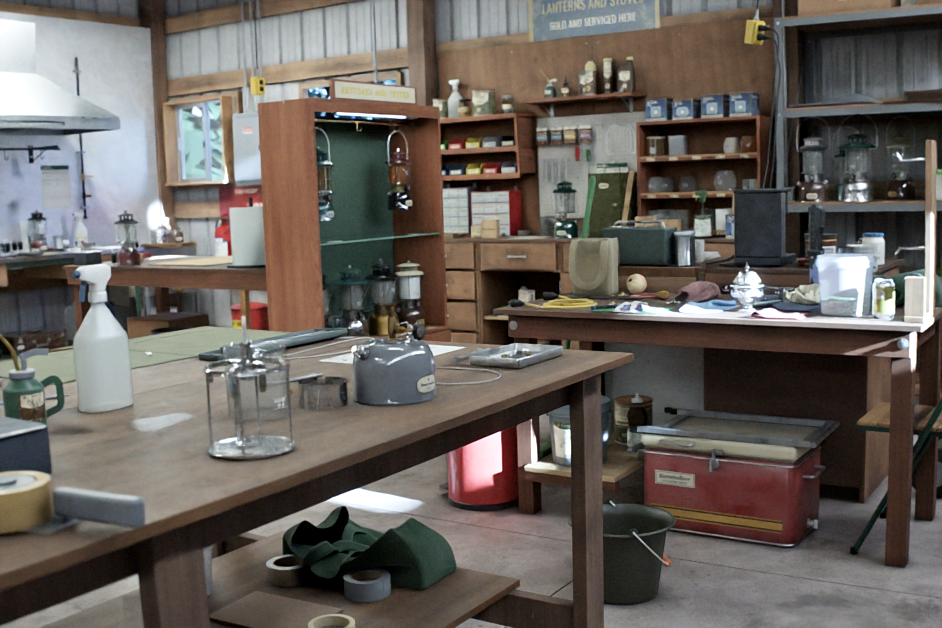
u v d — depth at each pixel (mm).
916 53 5652
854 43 5833
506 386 2060
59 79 7946
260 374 1534
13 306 7852
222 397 2036
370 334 5354
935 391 3626
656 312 3590
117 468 1512
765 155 5948
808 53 5938
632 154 6573
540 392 2048
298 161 4736
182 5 8678
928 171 3169
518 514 3994
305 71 7977
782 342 3349
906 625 2820
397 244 5712
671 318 3506
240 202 8484
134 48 8542
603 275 4178
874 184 5827
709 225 5936
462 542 3695
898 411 3208
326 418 1820
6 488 1217
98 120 7452
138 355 2608
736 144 6111
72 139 8075
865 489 3940
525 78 6946
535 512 3995
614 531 3293
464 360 2387
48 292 8115
